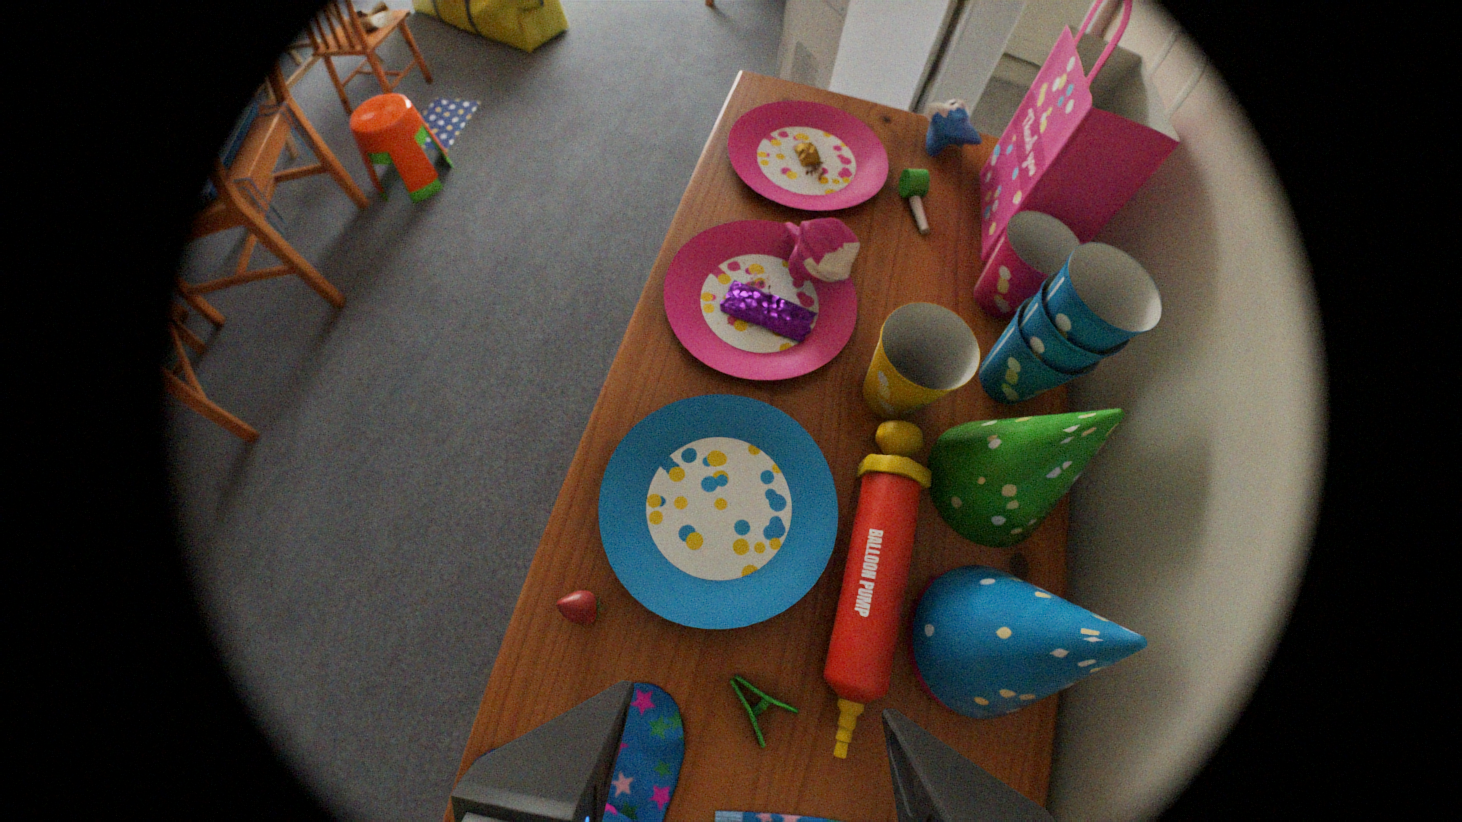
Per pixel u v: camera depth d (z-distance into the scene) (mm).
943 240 526
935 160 576
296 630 1033
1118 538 377
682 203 516
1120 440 406
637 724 330
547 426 1283
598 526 383
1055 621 263
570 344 1380
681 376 438
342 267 1423
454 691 1027
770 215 519
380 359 1317
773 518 387
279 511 1133
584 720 124
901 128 594
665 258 486
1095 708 342
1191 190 371
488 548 1154
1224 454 295
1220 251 330
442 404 1282
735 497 391
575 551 374
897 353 438
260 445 1192
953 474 392
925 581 386
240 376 1259
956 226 536
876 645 324
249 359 1282
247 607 1034
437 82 1784
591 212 1568
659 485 390
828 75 1276
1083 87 365
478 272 1449
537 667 341
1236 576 260
